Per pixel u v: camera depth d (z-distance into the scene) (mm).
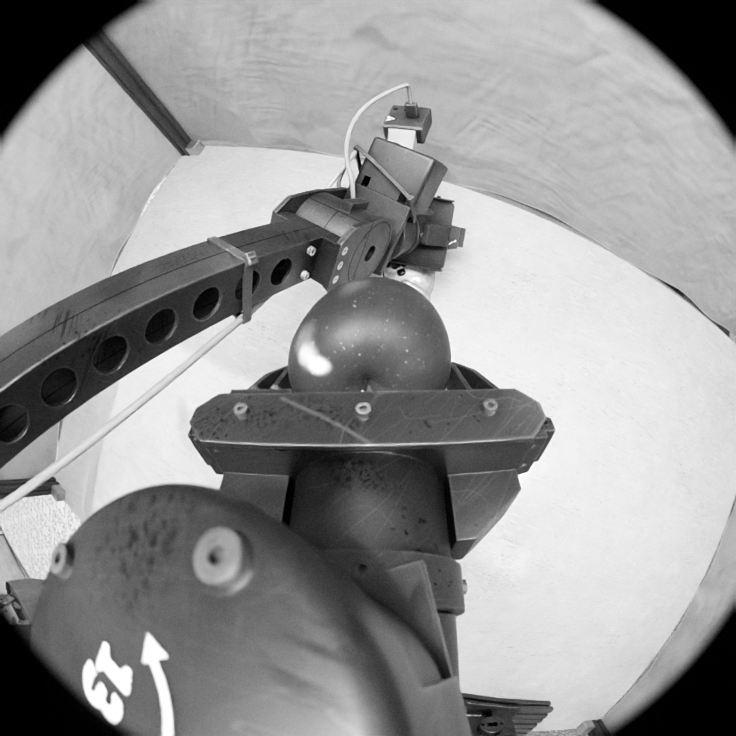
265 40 261
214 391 466
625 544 352
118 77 286
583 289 414
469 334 429
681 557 322
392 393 104
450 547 106
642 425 375
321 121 416
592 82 183
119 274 118
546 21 139
